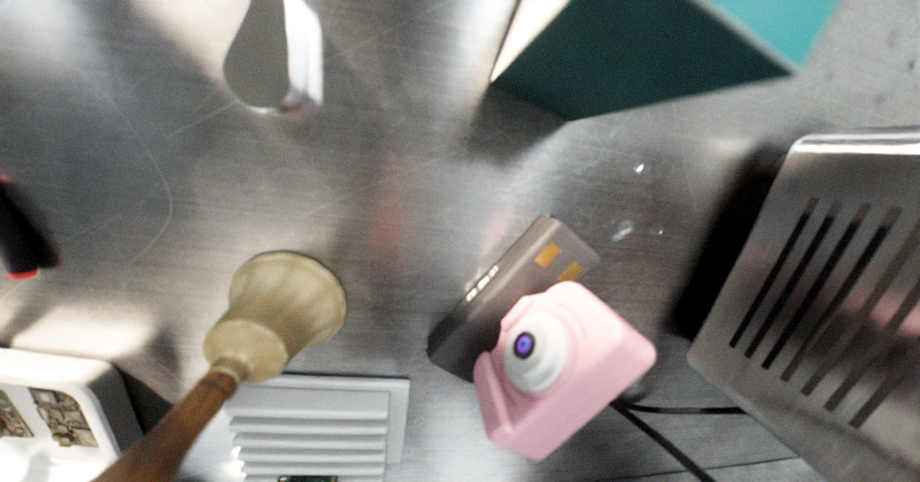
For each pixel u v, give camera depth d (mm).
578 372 111
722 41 58
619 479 307
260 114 143
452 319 190
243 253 168
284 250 171
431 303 196
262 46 119
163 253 163
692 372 256
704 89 79
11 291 160
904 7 158
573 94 121
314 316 163
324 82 142
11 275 144
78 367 168
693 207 192
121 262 162
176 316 178
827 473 133
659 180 182
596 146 169
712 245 206
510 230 183
